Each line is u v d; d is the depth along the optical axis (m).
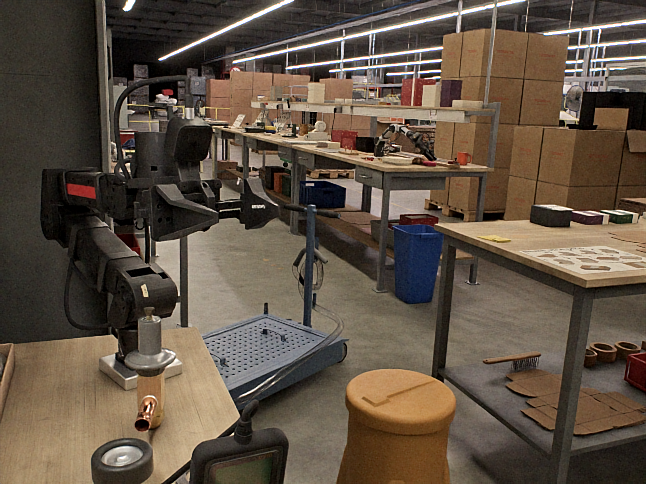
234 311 3.754
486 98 4.278
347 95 14.643
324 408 2.601
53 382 0.833
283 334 2.868
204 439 0.709
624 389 2.346
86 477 0.629
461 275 4.801
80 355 0.923
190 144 0.693
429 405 1.849
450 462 2.242
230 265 4.801
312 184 9.894
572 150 5.430
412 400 1.876
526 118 7.029
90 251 0.895
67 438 0.699
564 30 19.509
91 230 0.930
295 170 5.870
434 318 3.783
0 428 0.713
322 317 3.715
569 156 5.467
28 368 0.872
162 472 0.643
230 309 3.787
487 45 6.622
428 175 4.214
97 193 0.843
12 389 0.808
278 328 3.020
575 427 2.028
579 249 2.032
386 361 3.111
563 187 5.550
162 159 0.727
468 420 2.552
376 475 1.841
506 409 2.148
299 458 2.226
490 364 2.525
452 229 2.284
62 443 0.688
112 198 0.794
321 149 5.373
